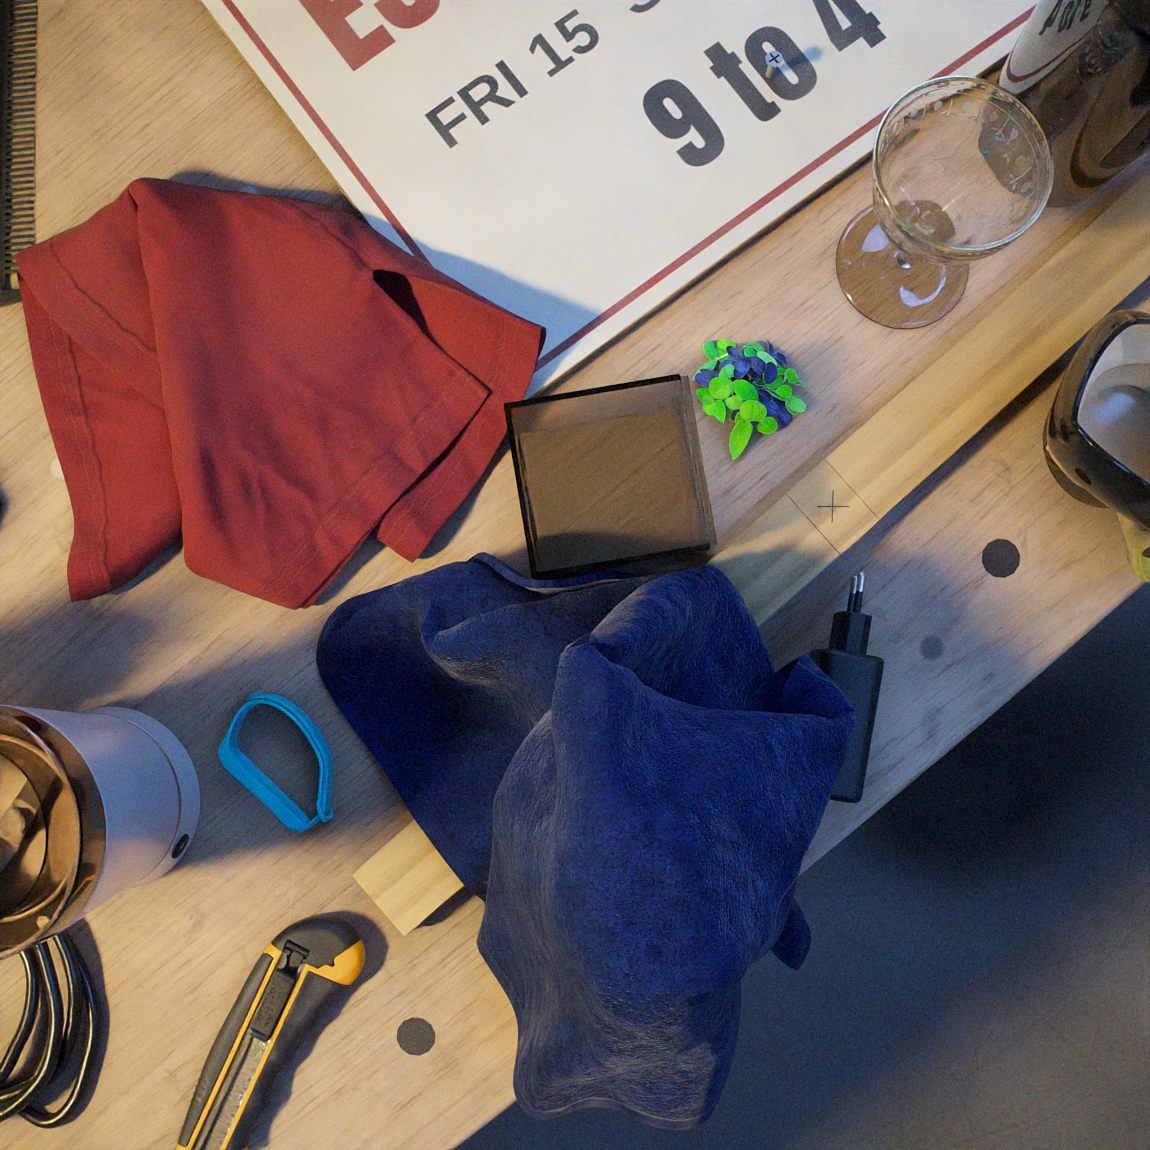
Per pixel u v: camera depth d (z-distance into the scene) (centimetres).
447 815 69.6
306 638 72.6
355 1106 71.3
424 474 72.1
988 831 157.9
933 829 158.0
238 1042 70.1
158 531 70.8
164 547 71.7
